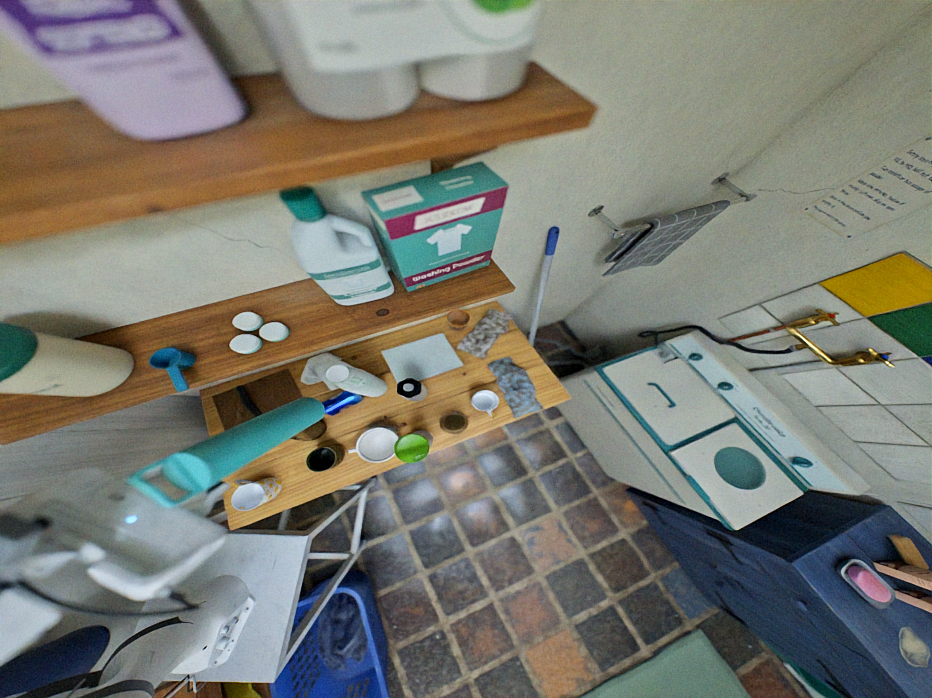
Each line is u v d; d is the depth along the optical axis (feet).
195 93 0.646
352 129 0.747
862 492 2.728
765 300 2.912
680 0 1.077
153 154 0.681
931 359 2.141
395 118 0.774
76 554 0.842
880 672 2.377
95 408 1.482
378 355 3.235
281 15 0.564
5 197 0.607
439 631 4.252
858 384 2.579
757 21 1.267
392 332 3.366
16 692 2.311
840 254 2.299
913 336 2.160
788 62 1.558
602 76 1.258
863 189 2.039
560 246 2.780
